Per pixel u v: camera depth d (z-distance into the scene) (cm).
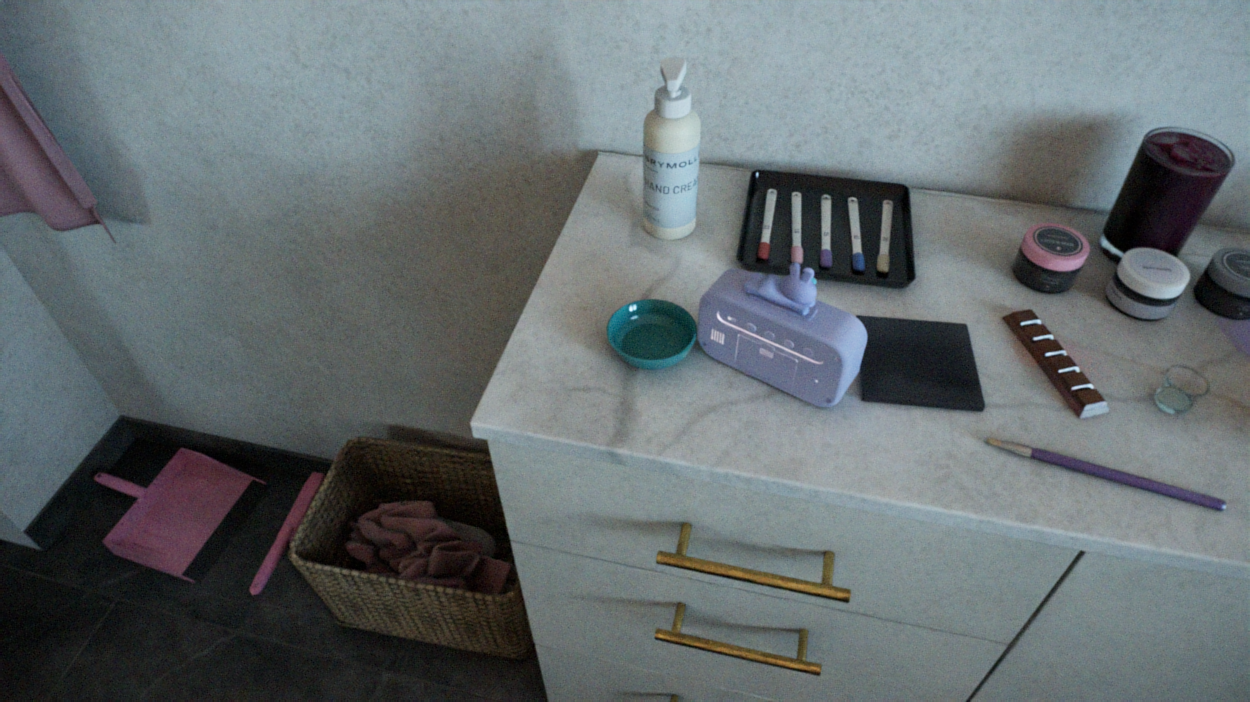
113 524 164.7
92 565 158.1
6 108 111.4
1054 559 63.9
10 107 111.5
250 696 139.2
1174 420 65.0
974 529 60.5
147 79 106.1
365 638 146.2
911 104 82.9
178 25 98.7
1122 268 72.6
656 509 73.1
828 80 83.3
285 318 135.9
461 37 90.4
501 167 102.0
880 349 70.6
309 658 143.8
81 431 166.5
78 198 115.6
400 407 146.1
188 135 111.5
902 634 78.1
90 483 169.7
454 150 101.9
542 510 78.3
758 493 67.5
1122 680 74.3
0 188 126.4
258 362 147.5
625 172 92.3
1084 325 73.0
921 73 80.3
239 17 95.7
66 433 162.8
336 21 92.9
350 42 94.4
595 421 67.0
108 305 146.9
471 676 140.8
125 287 141.5
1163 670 71.4
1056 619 69.8
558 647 101.2
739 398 68.2
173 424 173.3
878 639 79.9
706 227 84.7
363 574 127.7
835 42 80.3
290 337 139.4
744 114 88.5
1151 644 69.0
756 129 89.4
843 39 79.9
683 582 81.4
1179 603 64.0
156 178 119.4
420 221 112.2
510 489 77.0
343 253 120.8
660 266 80.6
